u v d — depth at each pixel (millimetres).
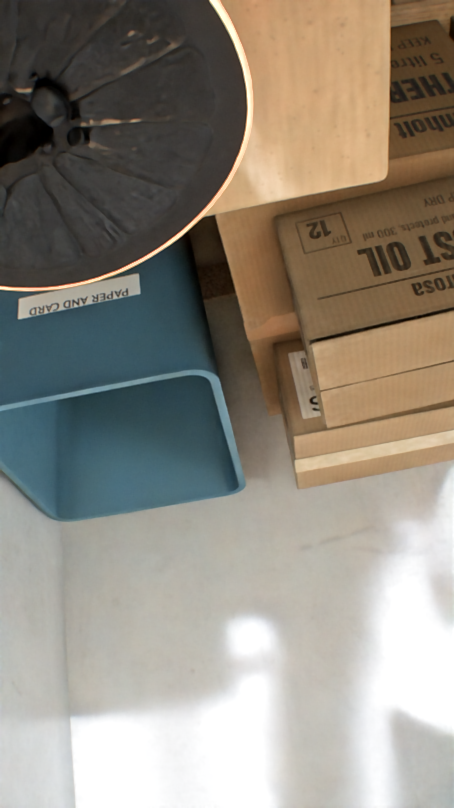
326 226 771
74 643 1129
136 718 1046
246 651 1073
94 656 1111
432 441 1019
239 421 1296
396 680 1006
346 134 215
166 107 143
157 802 972
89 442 1253
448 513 1129
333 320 703
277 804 942
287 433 1103
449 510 1132
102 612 1149
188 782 981
